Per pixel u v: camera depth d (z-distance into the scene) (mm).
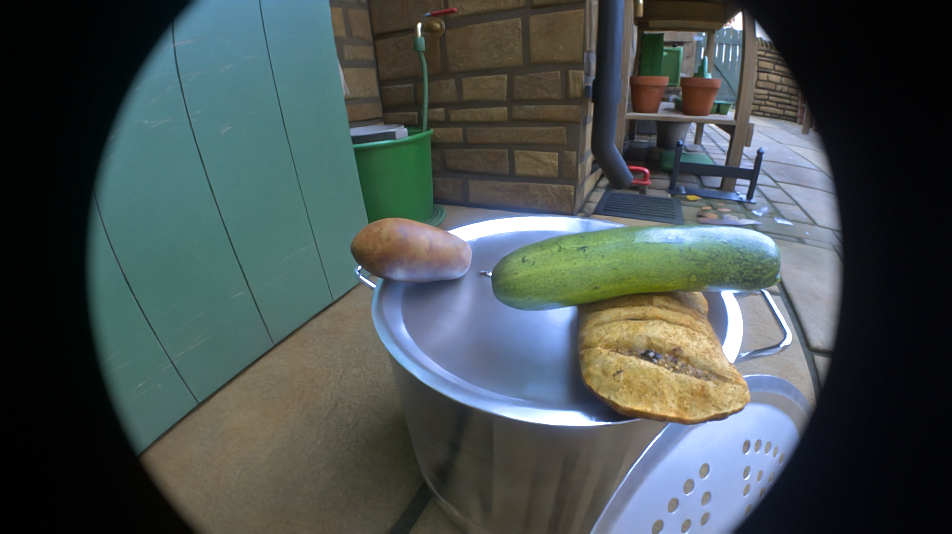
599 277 181
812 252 705
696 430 162
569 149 917
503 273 201
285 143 502
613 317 184
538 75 865
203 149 392
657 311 176
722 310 221
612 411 158
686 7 1453
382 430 403
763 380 174
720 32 4324
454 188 1158
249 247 476
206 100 381
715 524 155
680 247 171
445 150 1106
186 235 391
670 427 150
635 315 179
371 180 830
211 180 409
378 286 280
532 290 191
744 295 254
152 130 330
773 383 177
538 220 399
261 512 310
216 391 465
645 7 1719
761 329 499
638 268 176
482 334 235
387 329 227
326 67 542
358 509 317
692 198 1082
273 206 503
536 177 1000
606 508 133
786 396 179
